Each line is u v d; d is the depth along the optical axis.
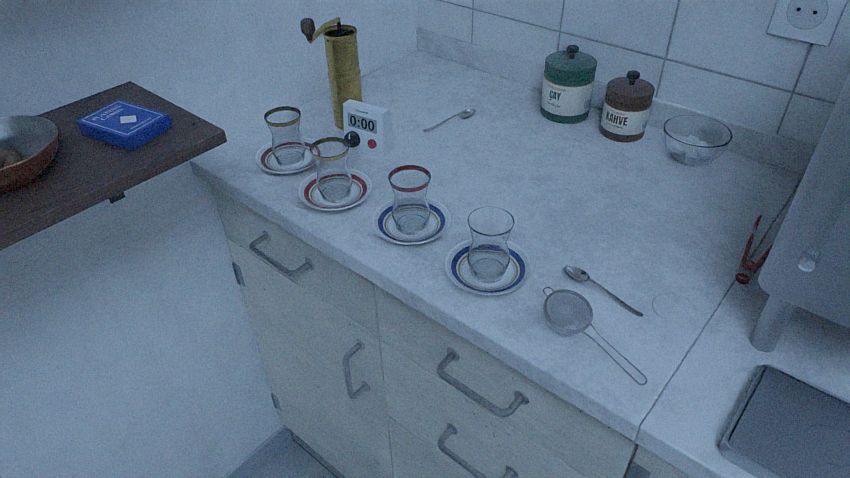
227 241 1.169
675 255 0.817
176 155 0.737
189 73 0.967
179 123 0.791
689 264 0.803
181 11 0.916
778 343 0.697
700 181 0.950
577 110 1.080
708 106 1.009
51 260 0.917
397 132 1.083
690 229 0.859
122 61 0.879
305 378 1.256
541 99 1.114
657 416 0.625
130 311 1.063
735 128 0.991
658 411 0.630
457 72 1.272
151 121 0.756
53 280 0.932
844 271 0.565
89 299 0.993
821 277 0.582
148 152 0.736
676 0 0.958
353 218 0.892
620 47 1.057
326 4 1.122
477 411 0.862
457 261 0.797
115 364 1.084
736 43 0.932
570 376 0.666
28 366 0.958
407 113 1.137
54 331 0.968
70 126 0.789
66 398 1.035
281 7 1.050
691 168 0.978
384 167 0.996
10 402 0.959
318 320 1.065
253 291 1.201
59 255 0.924
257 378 1.406
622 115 1.012
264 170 0.995
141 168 0.709
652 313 0.736
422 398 0.954
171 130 0.777
